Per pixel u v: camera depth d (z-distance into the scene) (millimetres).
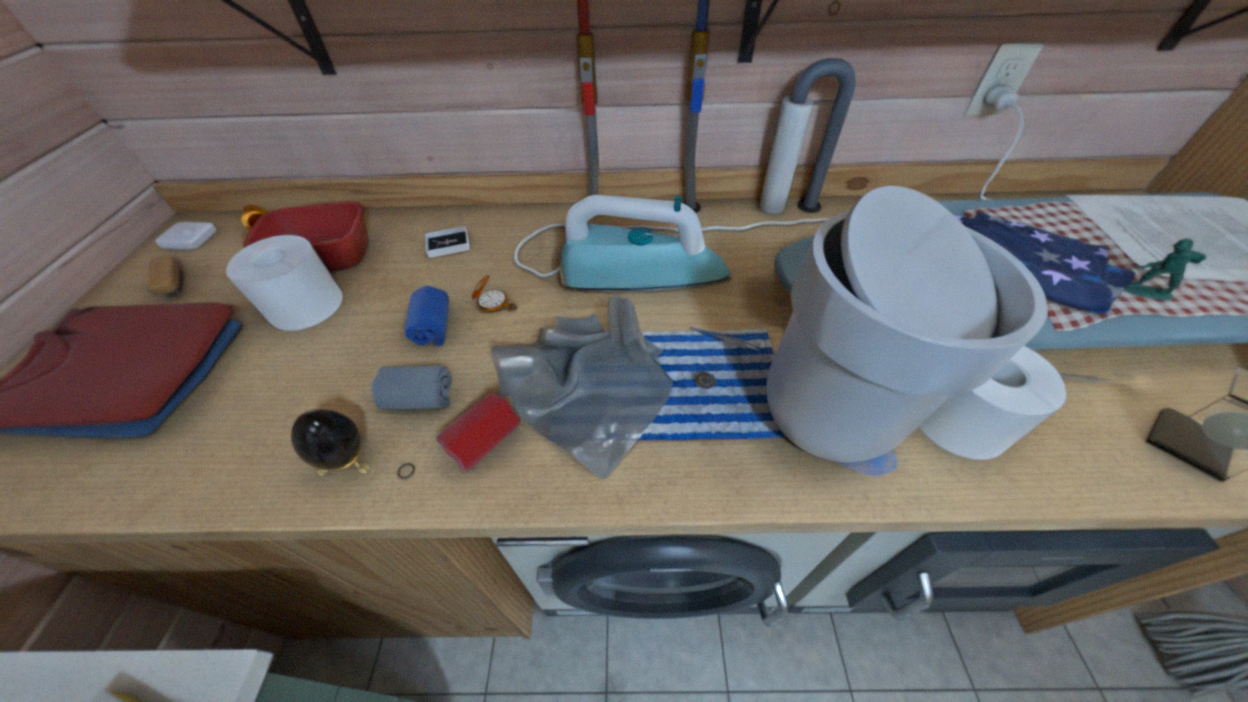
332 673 1192
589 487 544
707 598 998
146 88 795
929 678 1156
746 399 615
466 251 849
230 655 497
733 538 800
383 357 685
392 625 1110
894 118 840
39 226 741
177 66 770
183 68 772
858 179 911
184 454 586
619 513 523
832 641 1212
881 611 1221
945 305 392
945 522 511
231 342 712
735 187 923
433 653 1216
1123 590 964
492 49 753
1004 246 668
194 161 895
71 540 542
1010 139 870
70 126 785
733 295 754
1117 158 894
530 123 843
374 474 562
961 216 740
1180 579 863
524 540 653
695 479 547
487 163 901
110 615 831
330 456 517
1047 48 756
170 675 487
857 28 734
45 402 594
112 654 501
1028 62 766
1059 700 1121
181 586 831
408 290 782
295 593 873
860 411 435
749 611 1208
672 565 738
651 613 1027
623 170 918
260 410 627
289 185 915
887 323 353
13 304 708
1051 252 661
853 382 416
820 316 401
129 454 588
